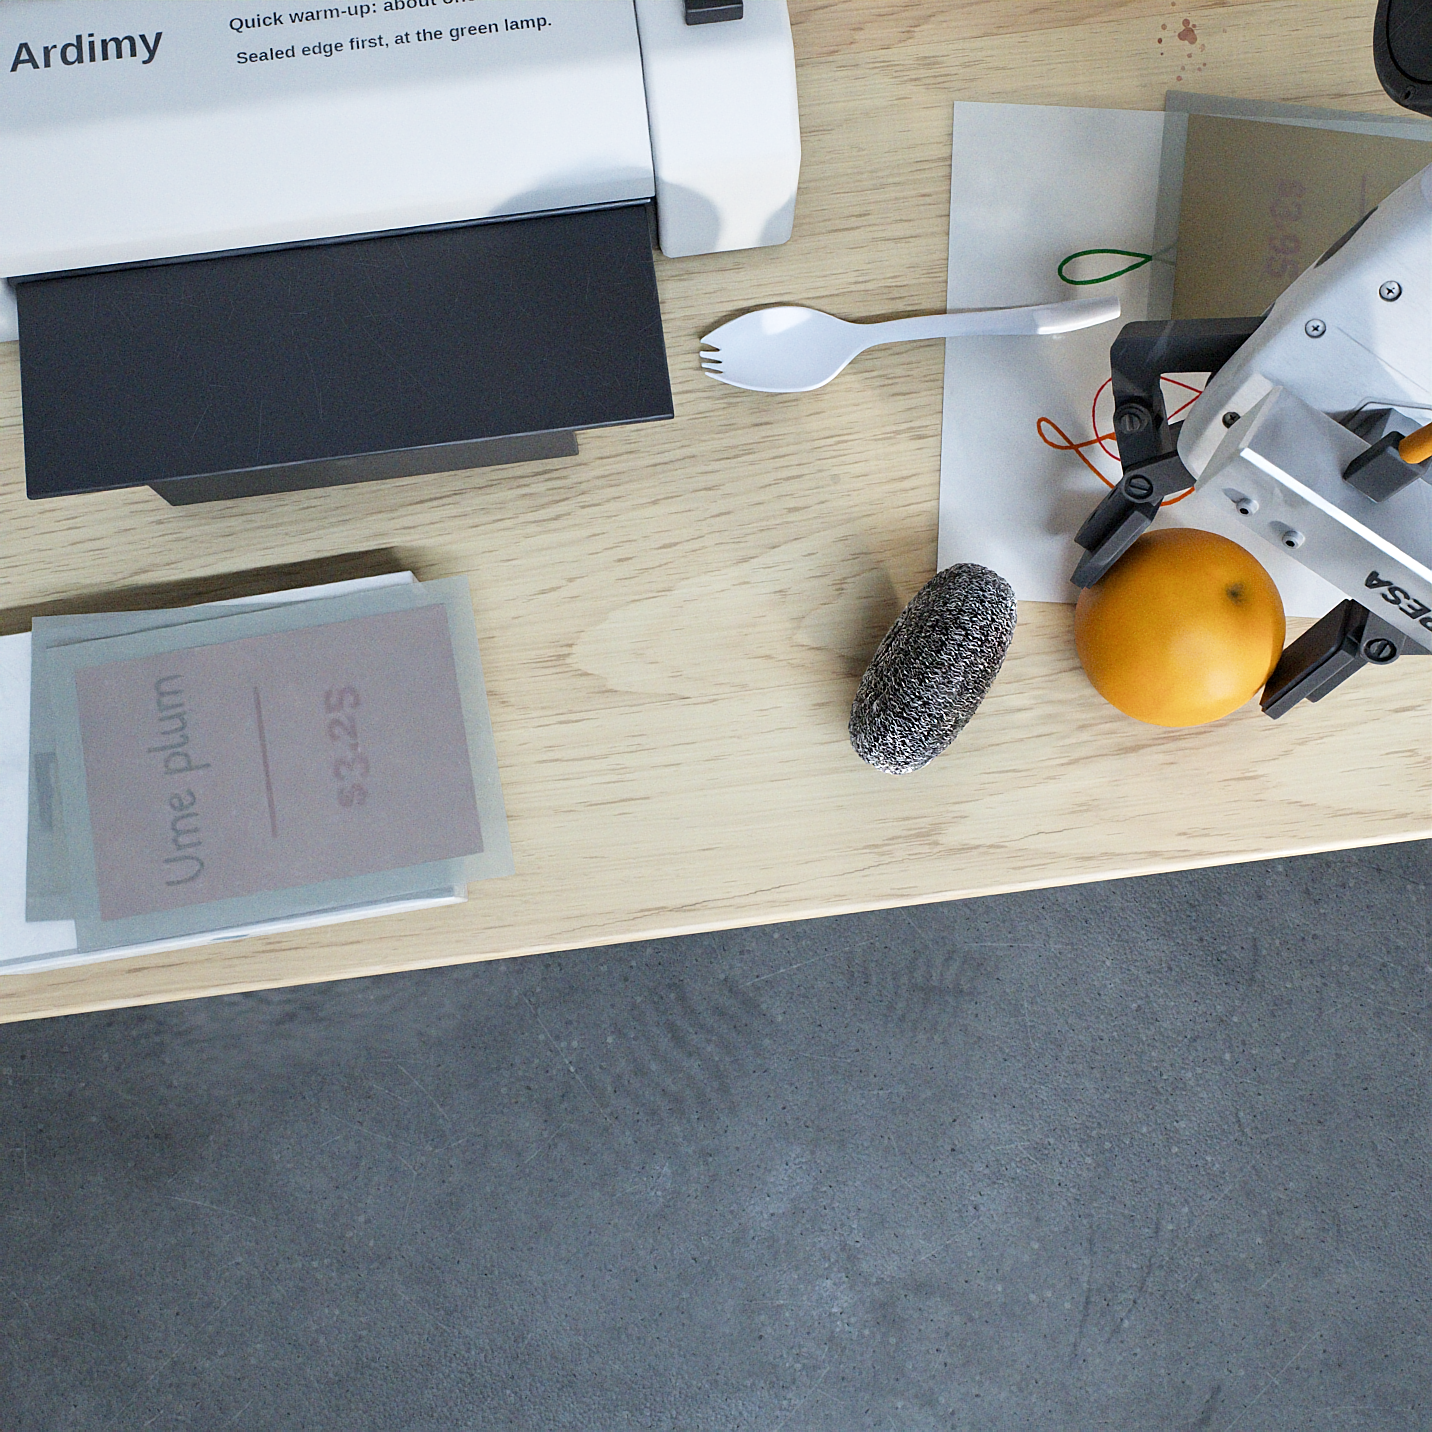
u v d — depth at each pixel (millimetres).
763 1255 1184
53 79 471
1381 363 365
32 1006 499
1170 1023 1212
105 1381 1173
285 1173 1201
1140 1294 1174
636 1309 1178
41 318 501
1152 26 560
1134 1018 1213
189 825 477
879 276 543
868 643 517
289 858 475
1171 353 413
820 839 505
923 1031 1214
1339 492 340
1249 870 1234
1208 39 558
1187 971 1220
